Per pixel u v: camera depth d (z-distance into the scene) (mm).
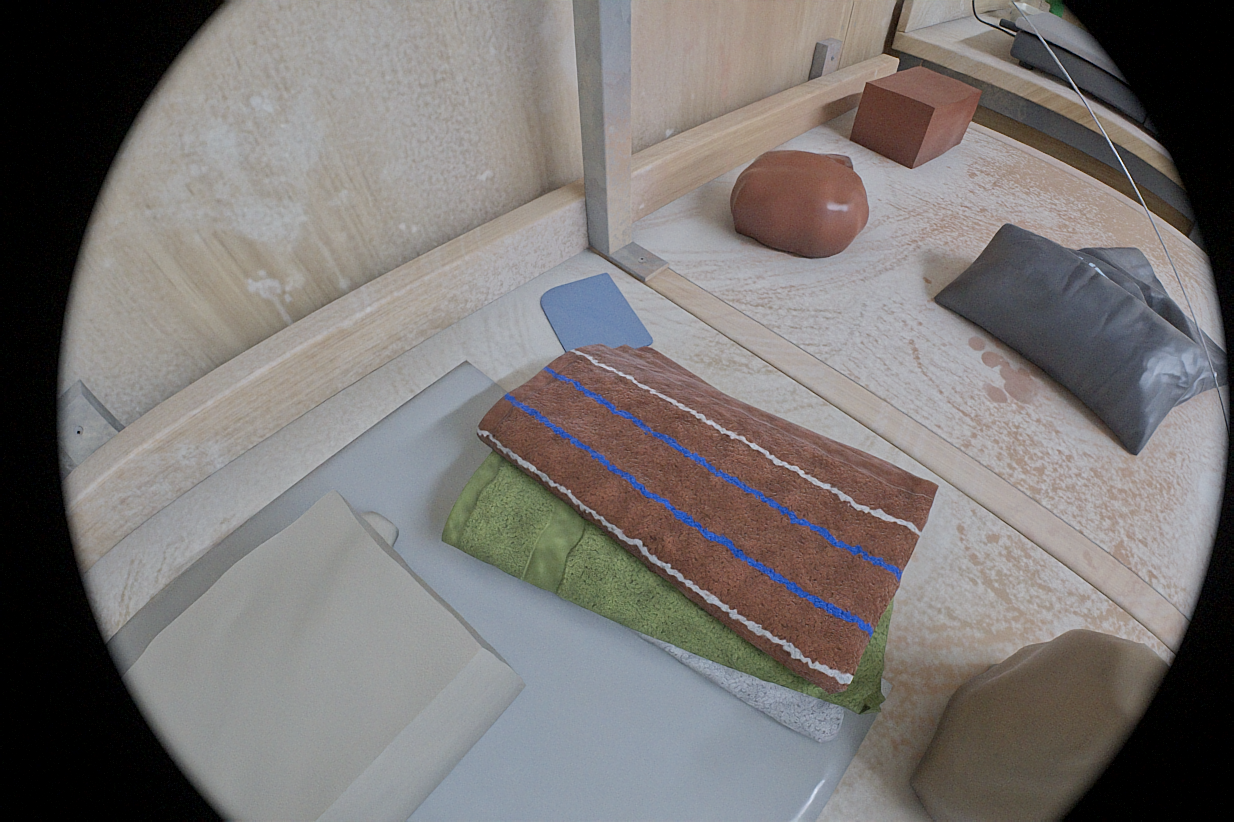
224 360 341
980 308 414
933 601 284
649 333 415
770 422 309
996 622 276
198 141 253
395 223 384
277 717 160
